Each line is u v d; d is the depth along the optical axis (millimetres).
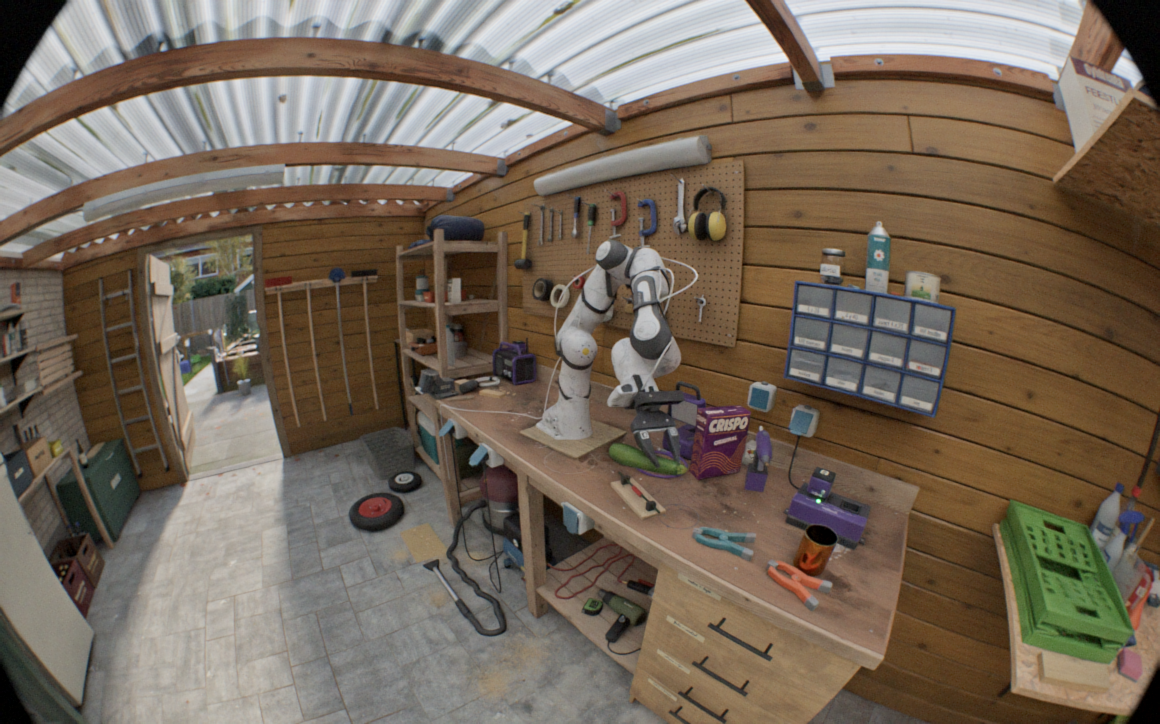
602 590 1375
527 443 1289
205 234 1755
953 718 481
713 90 955
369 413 3208
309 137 1202
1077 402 324
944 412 683
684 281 1258
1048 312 383
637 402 823
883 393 710
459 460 2409
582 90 1218
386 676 1061
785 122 844
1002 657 407
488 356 2426
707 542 763
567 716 1004
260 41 419
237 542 1549
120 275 1220
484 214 2257
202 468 2212
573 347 1157
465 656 1240
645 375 901
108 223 782
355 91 950
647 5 617
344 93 957
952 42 293
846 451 936
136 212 943
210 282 8553
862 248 794
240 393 4318
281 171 1154
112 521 1000
